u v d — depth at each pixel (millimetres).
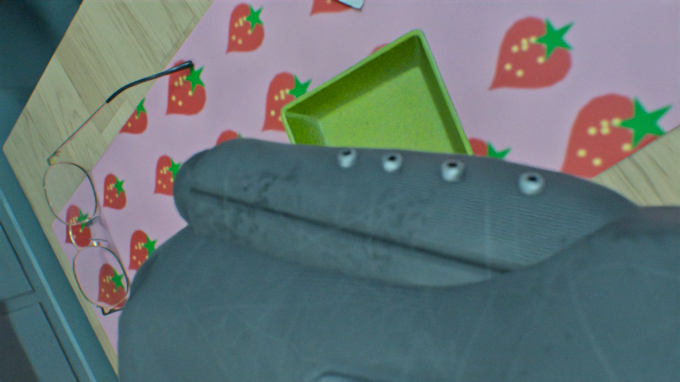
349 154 65
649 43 185
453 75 225
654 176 192
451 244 55
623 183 198
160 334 70
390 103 238
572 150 204
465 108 225
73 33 373
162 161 338
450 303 53
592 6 193
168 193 339
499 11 211
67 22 624
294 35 267
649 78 187
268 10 274
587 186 56
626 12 188
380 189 61
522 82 210
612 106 194
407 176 61
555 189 55
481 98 220
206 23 299
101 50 358
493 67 216
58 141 403
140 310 73
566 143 205
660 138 189
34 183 432
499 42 213
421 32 210
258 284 65
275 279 65
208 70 304
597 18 193
